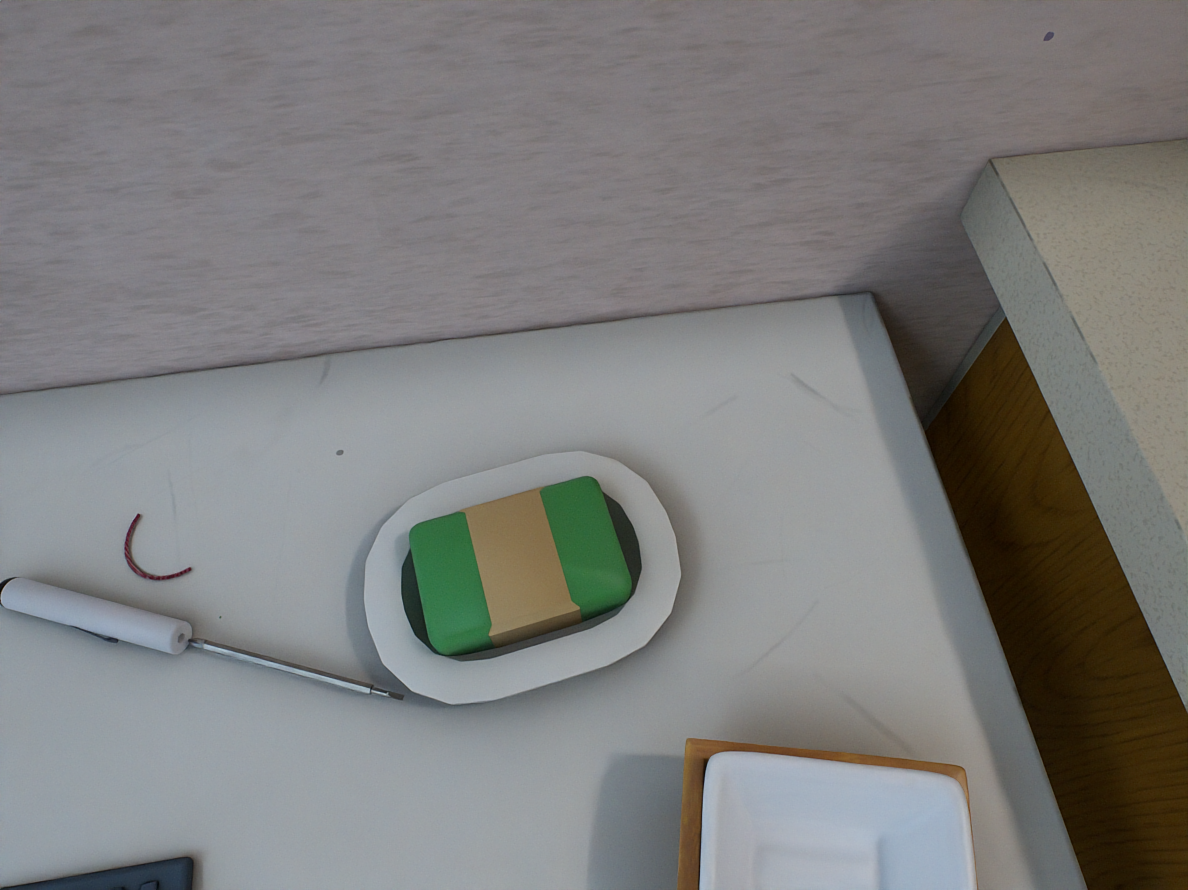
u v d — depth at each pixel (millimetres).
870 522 334
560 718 301
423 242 334
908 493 339
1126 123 316
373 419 369
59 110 259
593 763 293
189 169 286
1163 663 326
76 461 365
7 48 238
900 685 301
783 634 313
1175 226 301
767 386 368
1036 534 409
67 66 246
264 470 359
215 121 270
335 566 335
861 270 383
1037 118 309
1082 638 380
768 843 257
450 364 382
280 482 355
